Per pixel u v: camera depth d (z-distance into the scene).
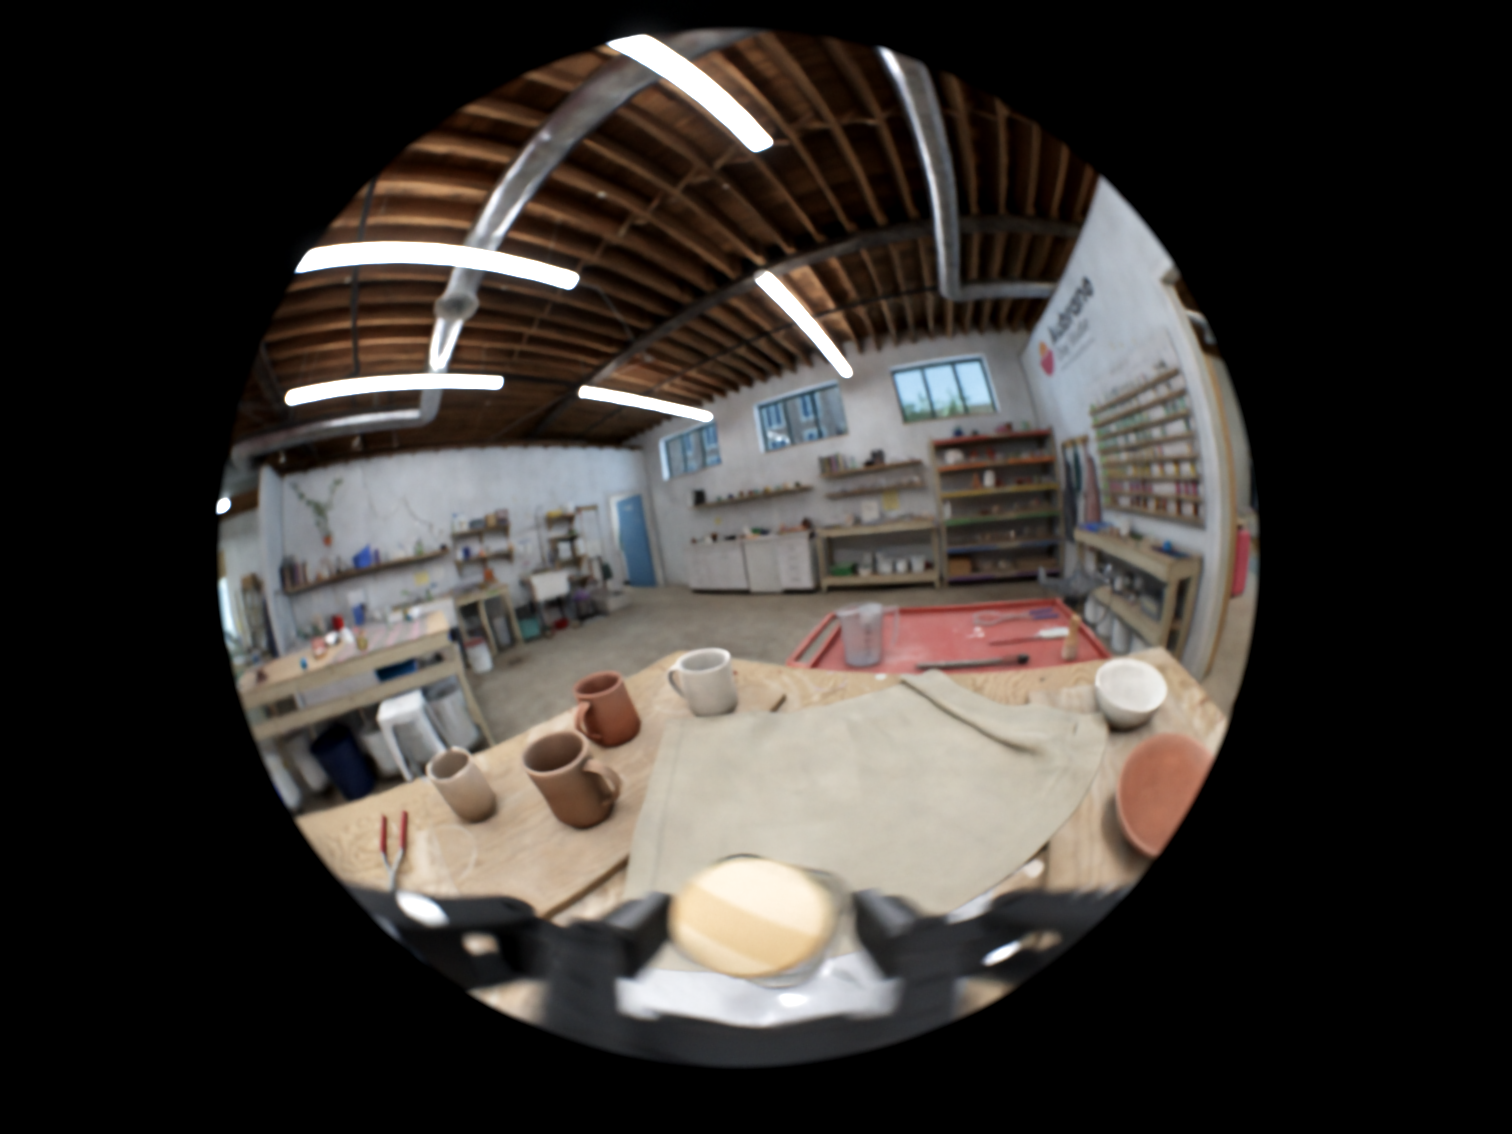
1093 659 0.355
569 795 0.233
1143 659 0.189
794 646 2.801
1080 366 1.254
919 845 0.176
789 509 4.992
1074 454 1.835
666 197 1.119
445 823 0.164
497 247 0.792
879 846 0.193
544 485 4.618
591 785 0.257
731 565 5.046
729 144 0.747
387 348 1.120
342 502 1.657
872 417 4.011
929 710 0.390
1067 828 0.083
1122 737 0.116
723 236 1.743
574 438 5.463
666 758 0.379
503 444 3.964
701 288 2.383
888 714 0.409
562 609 4.630
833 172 0.978
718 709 0.464
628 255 1.738
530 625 3.742
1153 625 0.564
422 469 2.798
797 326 3.106
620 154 0.614
